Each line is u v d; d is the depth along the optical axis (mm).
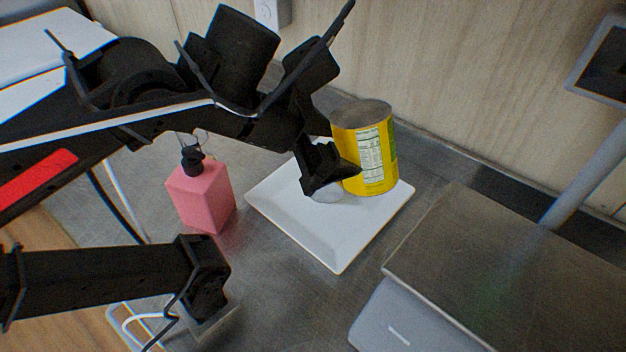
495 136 660
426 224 578
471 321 477
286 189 752
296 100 404
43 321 1468
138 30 1398
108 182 780
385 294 527
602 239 622
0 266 334
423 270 525
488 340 461
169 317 533
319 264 647
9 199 275
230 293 596
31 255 364
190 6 1068
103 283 388
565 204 544
